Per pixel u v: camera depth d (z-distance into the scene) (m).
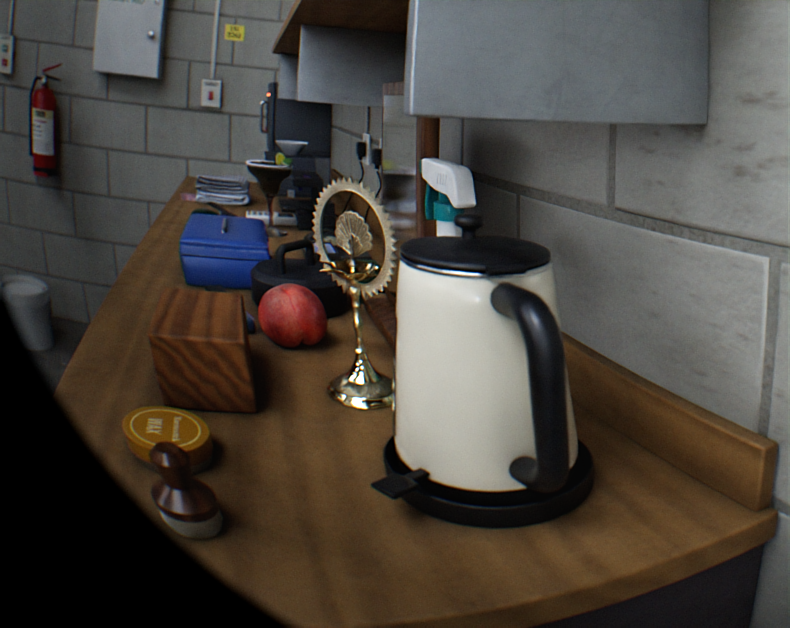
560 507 0.387
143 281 0.709
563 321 0.698
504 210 0.853
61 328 1.617
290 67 2.027
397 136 0.835
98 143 2.033
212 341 0.439
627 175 0.619
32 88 1.753
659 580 0.326
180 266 0.844
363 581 0.251
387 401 0.547
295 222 1.378
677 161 0.559
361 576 0.256
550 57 0.452
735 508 0.404
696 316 0.516
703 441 0.457
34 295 1.384
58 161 1.872
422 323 0.406
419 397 0.393
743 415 0.454
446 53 0.408
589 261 0.662
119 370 0.413
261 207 1.547
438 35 0.406
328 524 0.308
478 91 0.419
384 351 0.704
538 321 0.368
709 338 0.500
